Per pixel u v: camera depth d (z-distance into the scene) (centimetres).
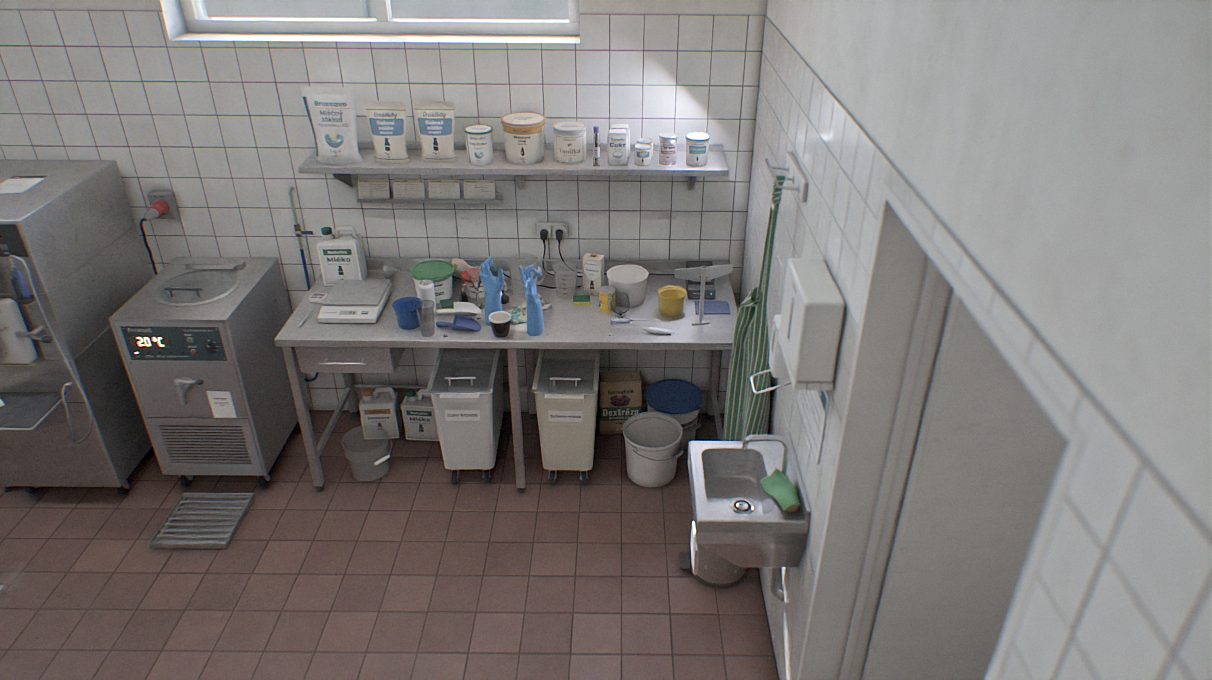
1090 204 110.4
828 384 238.0
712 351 436.3
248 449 387.4
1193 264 90.5
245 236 410.7
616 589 352.9
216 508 391.2
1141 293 99.5
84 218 361.0
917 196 173.0
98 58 367.9
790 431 297.9
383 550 371.6
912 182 177.6
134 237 398.4
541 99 376.0
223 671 316.8
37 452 378.8
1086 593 109.6
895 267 202.6
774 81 334.1
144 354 361.2
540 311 358.9
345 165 367.0
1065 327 116.4
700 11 357.3
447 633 332.7
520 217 404.7
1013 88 132.3
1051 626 118.4
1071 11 115.4
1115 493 103.4
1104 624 105.5
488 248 413.3
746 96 374.8
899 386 220.0
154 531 381.0
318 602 345.9
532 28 376.8
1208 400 88.1
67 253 350.1
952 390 215.7
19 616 338.7
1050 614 118.7
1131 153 101.7
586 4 356.1
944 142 160.2
